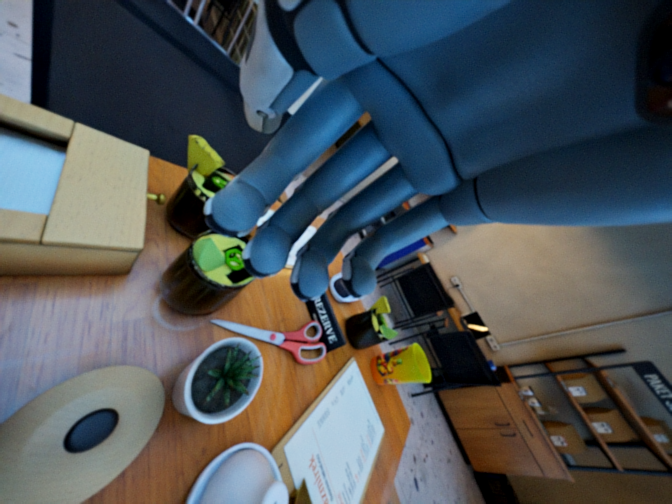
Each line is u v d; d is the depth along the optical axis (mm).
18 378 136
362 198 81
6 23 809
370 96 52
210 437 196
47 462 123
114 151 198
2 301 145
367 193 80
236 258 220
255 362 212
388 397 459
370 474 313
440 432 2006
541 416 2045
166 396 186
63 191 155
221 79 486
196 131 537
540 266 2144
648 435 1507
